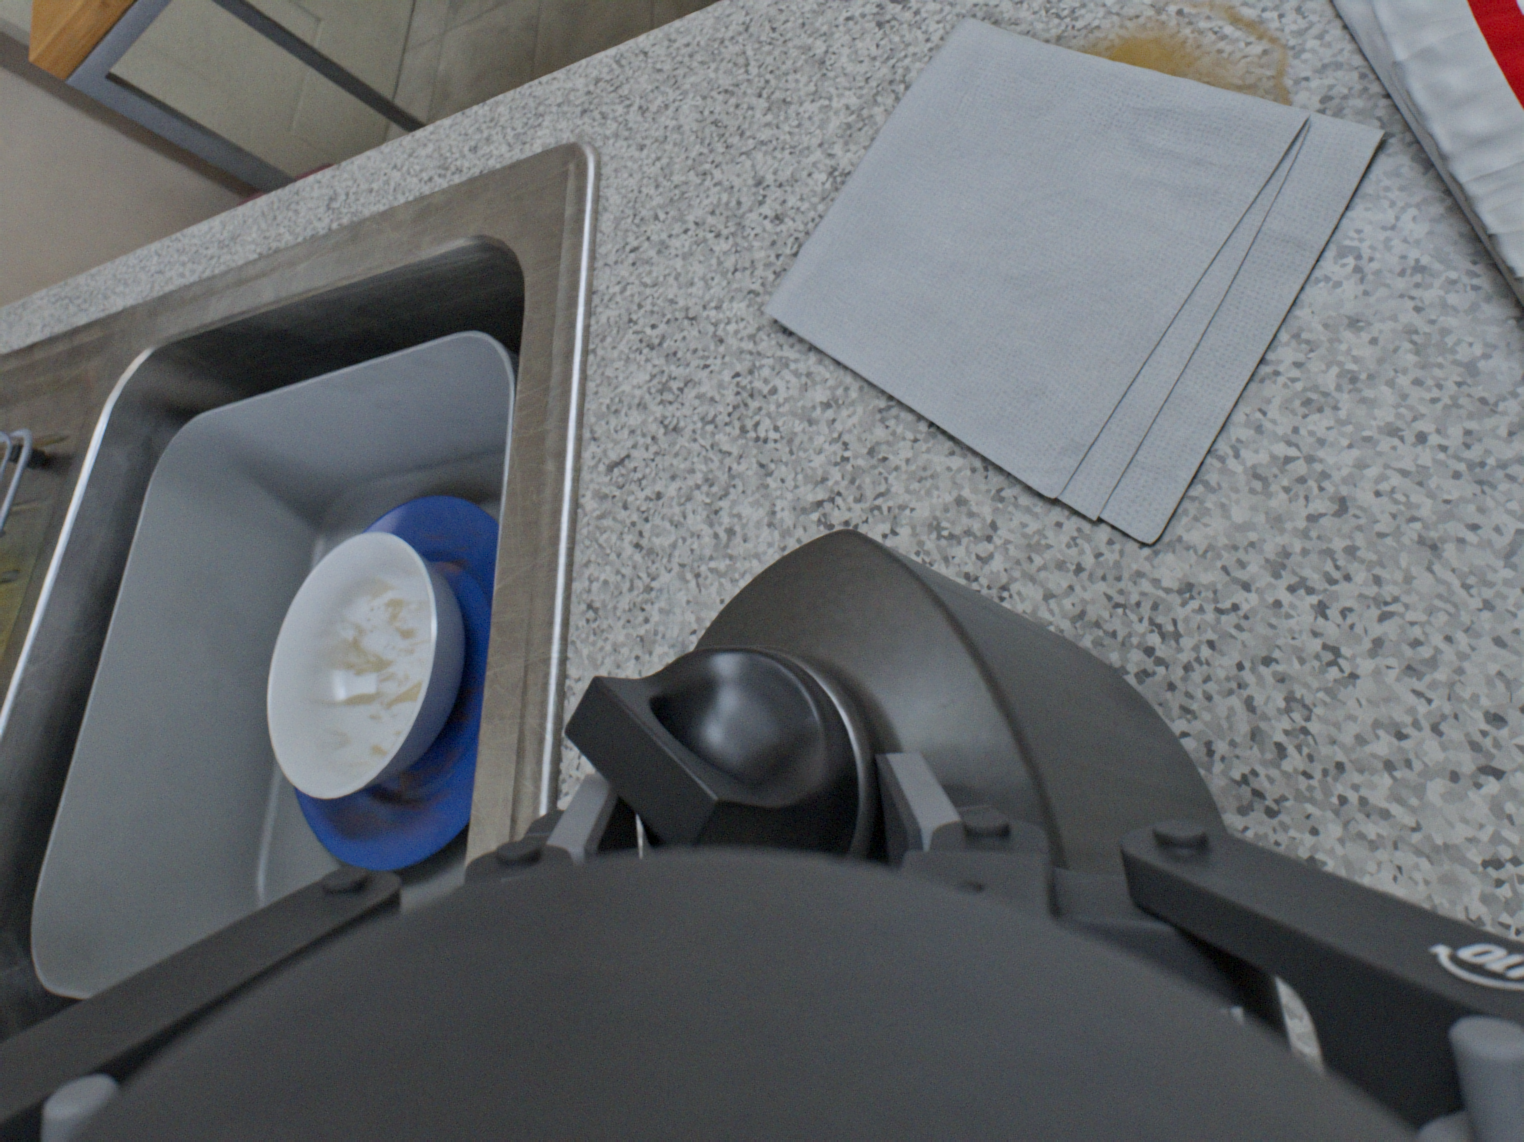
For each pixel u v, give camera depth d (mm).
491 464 661
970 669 163
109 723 582
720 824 126
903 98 393
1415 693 236
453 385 587
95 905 542
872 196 381
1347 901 87
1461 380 258
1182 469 284
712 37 490
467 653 595
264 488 698
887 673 165
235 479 685
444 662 547
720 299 412
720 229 429
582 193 484
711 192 442
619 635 366
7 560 658
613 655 363
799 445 360
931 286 354
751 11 482
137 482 664
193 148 1008
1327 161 298
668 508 379
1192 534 277
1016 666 178
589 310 450
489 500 648
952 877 87
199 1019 87
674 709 151
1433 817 224
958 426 325
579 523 400
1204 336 297
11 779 560
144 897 561
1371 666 242
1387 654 242
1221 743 252
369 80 2372
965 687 161
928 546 317
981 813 112
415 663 605
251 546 685
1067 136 350
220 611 653
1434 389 260
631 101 502
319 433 657
